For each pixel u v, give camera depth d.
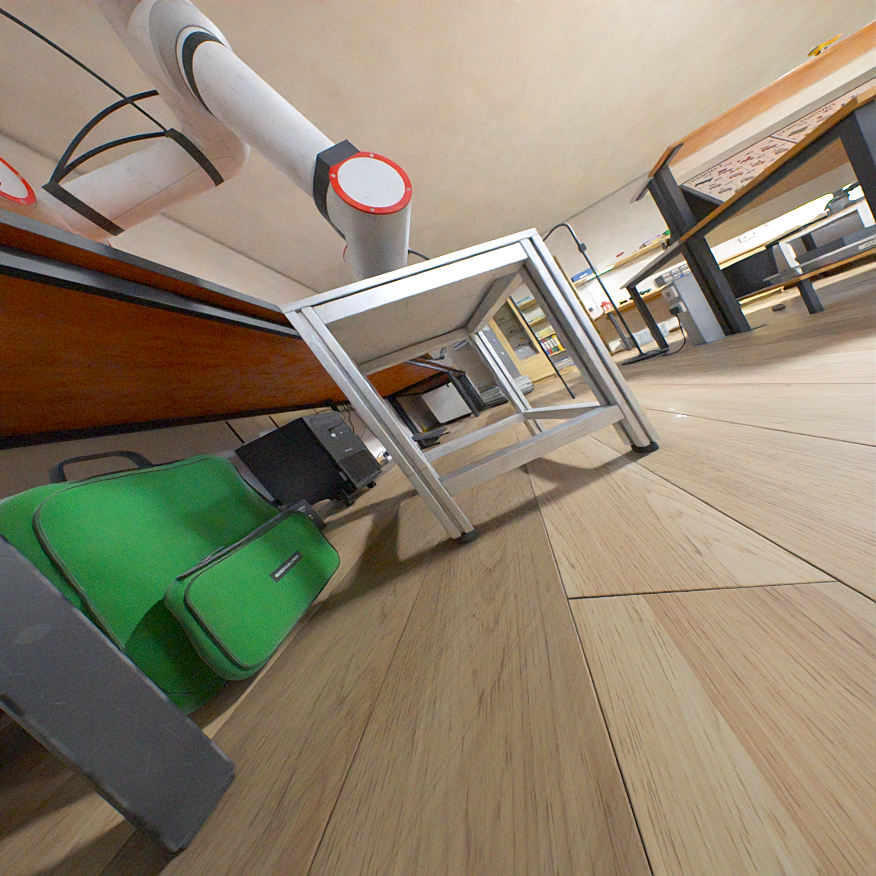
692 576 0.205
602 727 0.144
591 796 0.123
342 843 0.140
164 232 1.405
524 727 0.157
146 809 0.158
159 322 0.429
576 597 0.227
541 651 0.195
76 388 0.513
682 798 0.113
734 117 1.004
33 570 0.170
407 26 1.132
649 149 2.554
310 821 0.153
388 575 0.378
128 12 0.298
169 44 0.310
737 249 2.926
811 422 0.339
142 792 0.159
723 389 0.585
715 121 0.984
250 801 0.174
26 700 0.146
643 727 0.138
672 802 0.113
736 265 1.268
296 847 0.145
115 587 0.248
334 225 0.405
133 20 0.302
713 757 0.121
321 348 0.339
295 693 0.243
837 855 0.091
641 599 0.203
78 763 0.149
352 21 1.059
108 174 0.409
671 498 0.302
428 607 0.284
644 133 2.316
